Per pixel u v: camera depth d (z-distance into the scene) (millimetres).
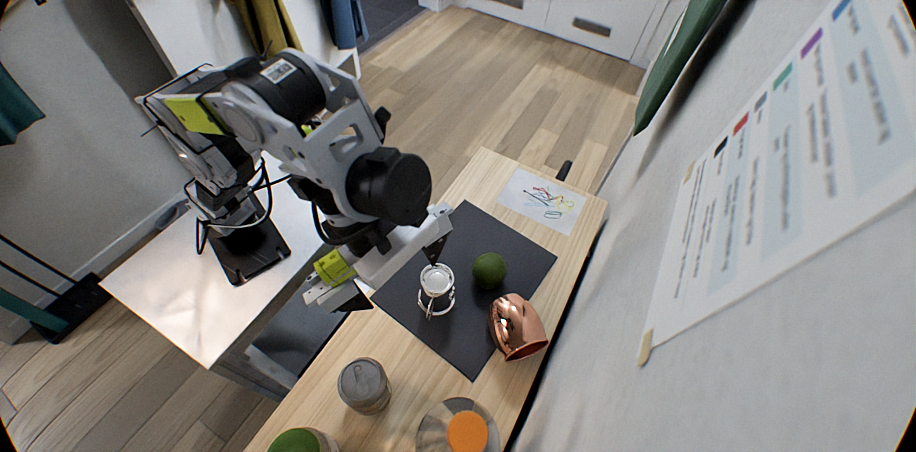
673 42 610
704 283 221
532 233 780
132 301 686
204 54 1327
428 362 615
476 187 845
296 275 745
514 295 614
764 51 320
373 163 289
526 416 597
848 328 112
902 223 110
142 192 1536
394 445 542
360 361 505
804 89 214
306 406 565
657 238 370
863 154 141
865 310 109
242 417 1235
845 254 128
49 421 1184
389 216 293
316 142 281
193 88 358
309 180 328
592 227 798
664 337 239
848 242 129
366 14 2886
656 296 290
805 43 241
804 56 234
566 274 727
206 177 459
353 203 315
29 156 1154
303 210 831
